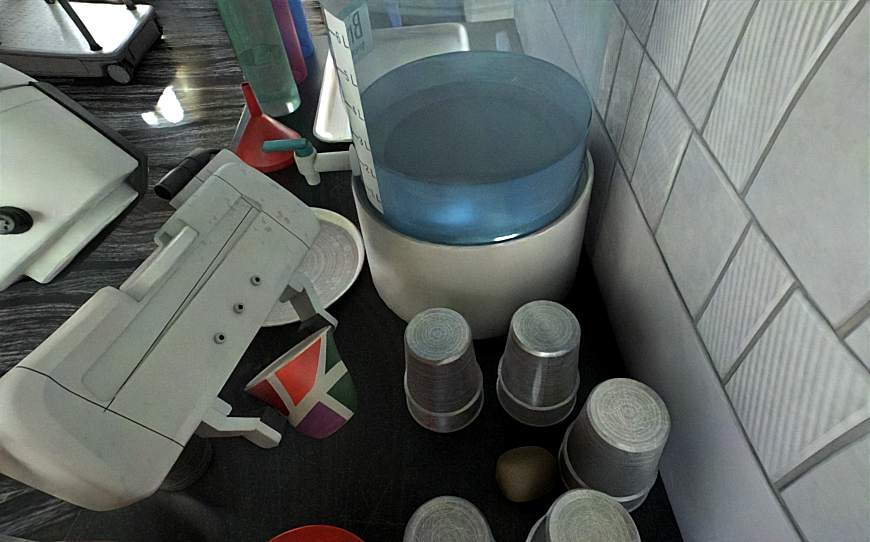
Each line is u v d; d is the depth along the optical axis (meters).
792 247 0.247
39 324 1.574
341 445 0.470
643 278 0.433
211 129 2.225
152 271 0.251
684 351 0.367
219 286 0.284
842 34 0.220
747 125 0.275
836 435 0.236
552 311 0.394
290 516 0.434
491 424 0.473
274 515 0.435
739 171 0.285
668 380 0.399
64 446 0.210
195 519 0.439
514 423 0.472
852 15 0.218
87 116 0.253
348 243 0.637
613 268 0.509
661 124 0.377
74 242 0.237
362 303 0.577
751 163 0.274
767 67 0.259
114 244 1.786
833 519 0.247
